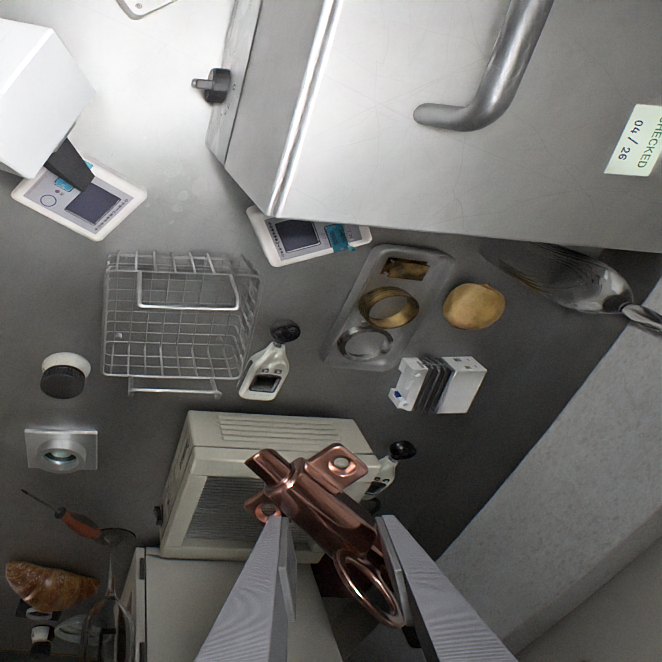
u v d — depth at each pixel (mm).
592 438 375
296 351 483
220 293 443
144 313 464
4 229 426
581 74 164
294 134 182
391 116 172
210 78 313
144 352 461
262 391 481
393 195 185
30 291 454
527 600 394
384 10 156
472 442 544
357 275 444
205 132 387
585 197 184
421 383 474
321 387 504
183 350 483
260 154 217
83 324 470
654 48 159
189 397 511
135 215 419
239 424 486
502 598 419
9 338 478
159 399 513
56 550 644
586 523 362
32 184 383
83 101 220
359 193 185
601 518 352
